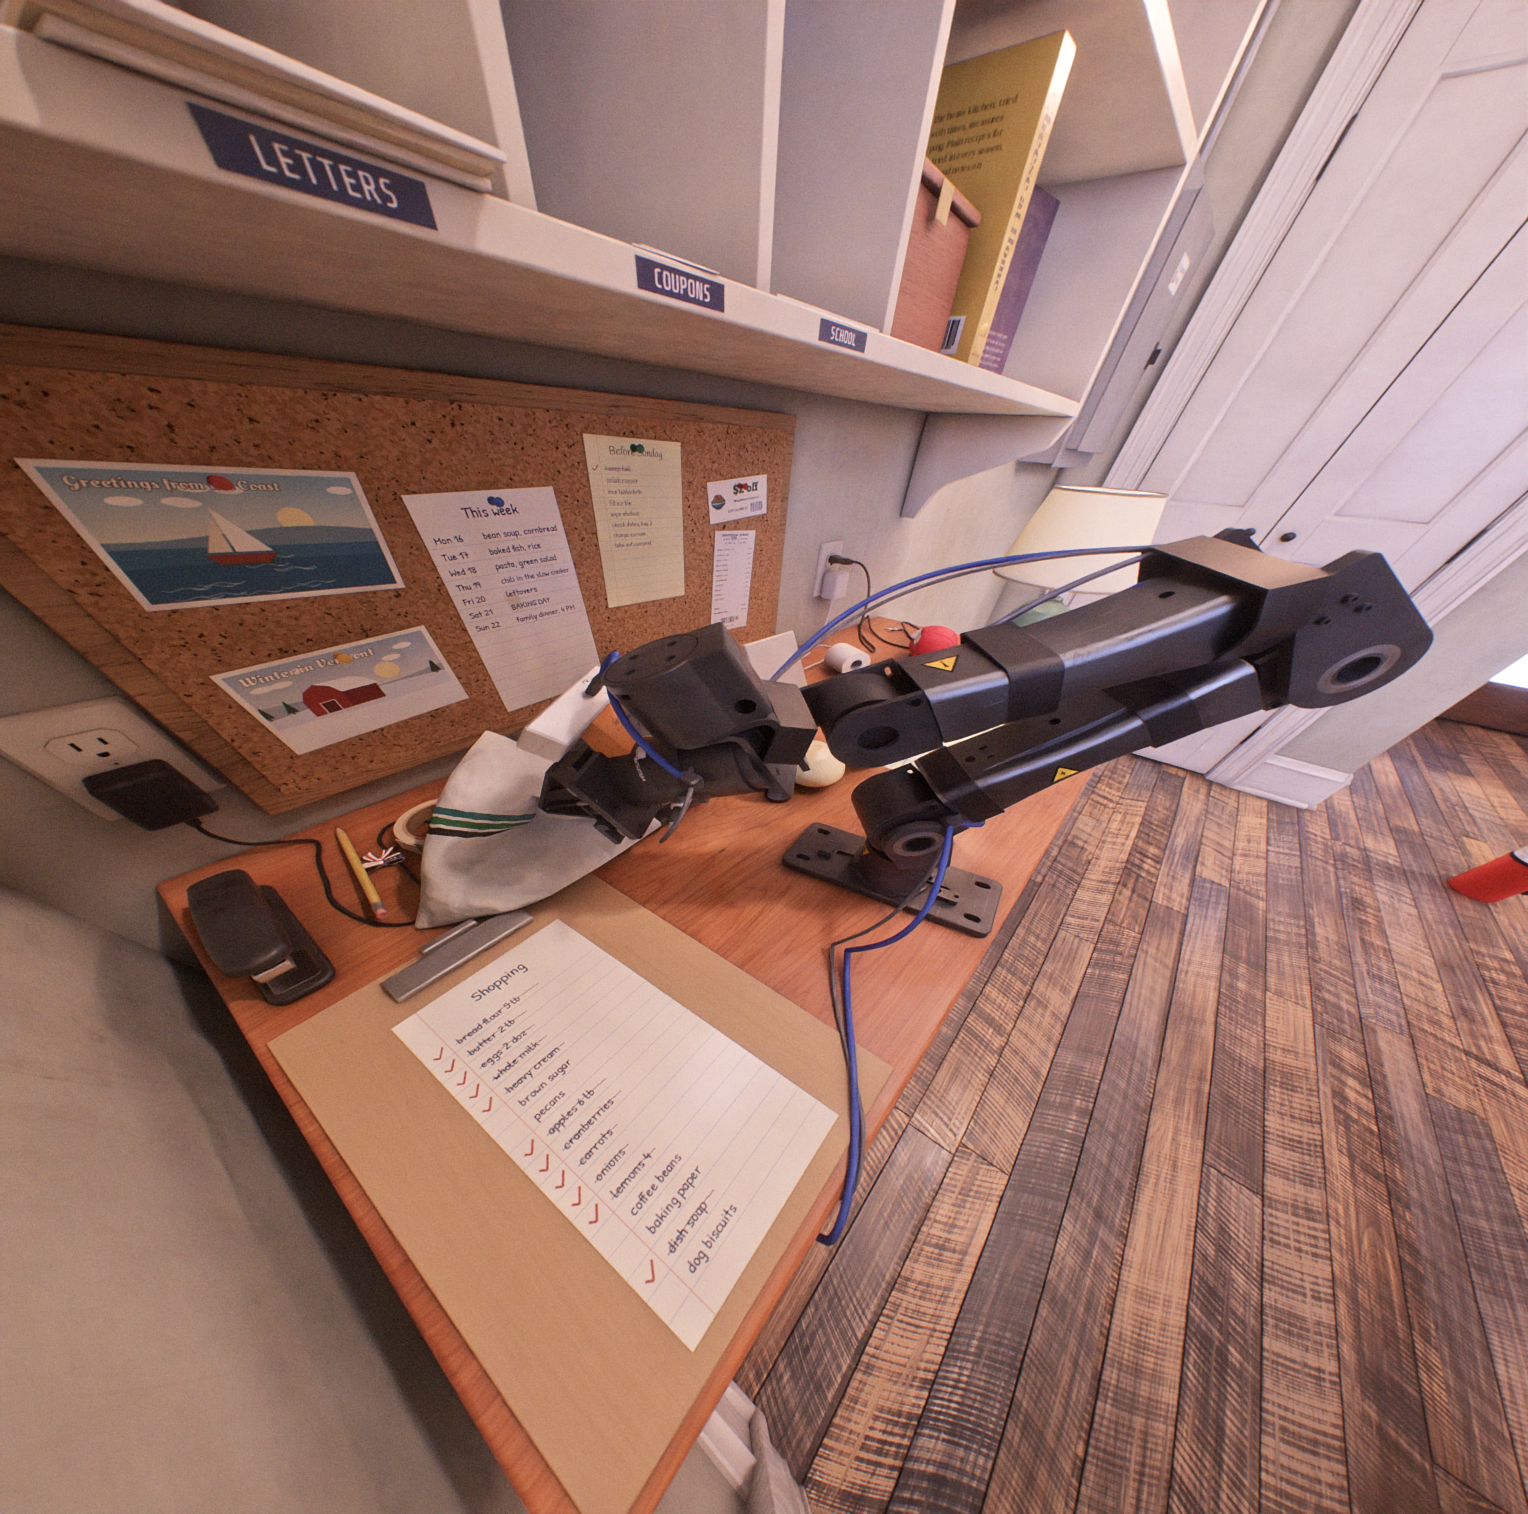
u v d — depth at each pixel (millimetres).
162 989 398
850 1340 648
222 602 339
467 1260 236
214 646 349
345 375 324
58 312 251
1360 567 215
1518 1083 974
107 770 353
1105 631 256
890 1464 571
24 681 307
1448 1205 804
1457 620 1292
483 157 168
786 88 329
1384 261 1059
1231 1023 1047
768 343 328
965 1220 756
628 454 491
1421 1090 953
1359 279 1088
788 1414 596
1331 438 1232
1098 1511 553
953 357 523
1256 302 1175
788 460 659
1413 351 1097
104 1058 286
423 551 410
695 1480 415
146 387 271
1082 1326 670
